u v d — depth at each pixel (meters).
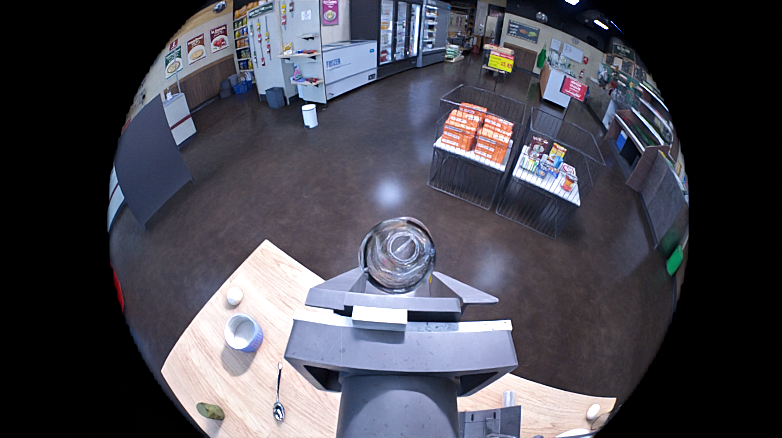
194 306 1.161
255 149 2.450
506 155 1.747
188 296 1.198
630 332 1.085
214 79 3.942
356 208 1.851
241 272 0.561
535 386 0.394
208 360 0.381
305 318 0.092
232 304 0.489
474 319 1.287
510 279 1.473
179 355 0.358
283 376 0.400
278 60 2.827
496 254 1.610
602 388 0.850
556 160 1.645
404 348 0.086
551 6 4.867
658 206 1.709
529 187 2.153
